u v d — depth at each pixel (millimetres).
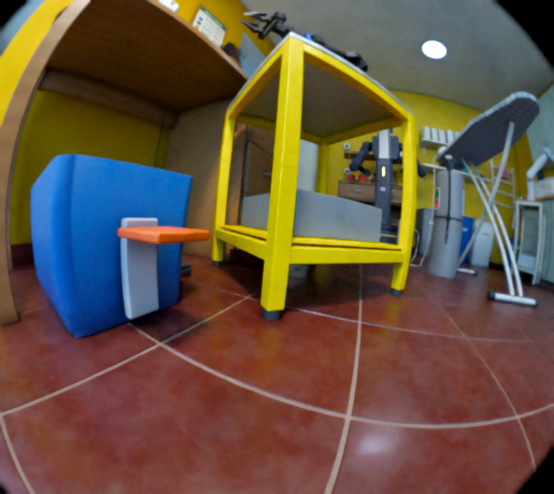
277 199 349
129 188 265
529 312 340
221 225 738
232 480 98
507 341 234
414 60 1382
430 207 2286
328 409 180
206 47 444
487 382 153
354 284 684
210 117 850
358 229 535
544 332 188
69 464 58
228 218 864
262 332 342
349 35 1375
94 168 206
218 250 770
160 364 226
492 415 95
